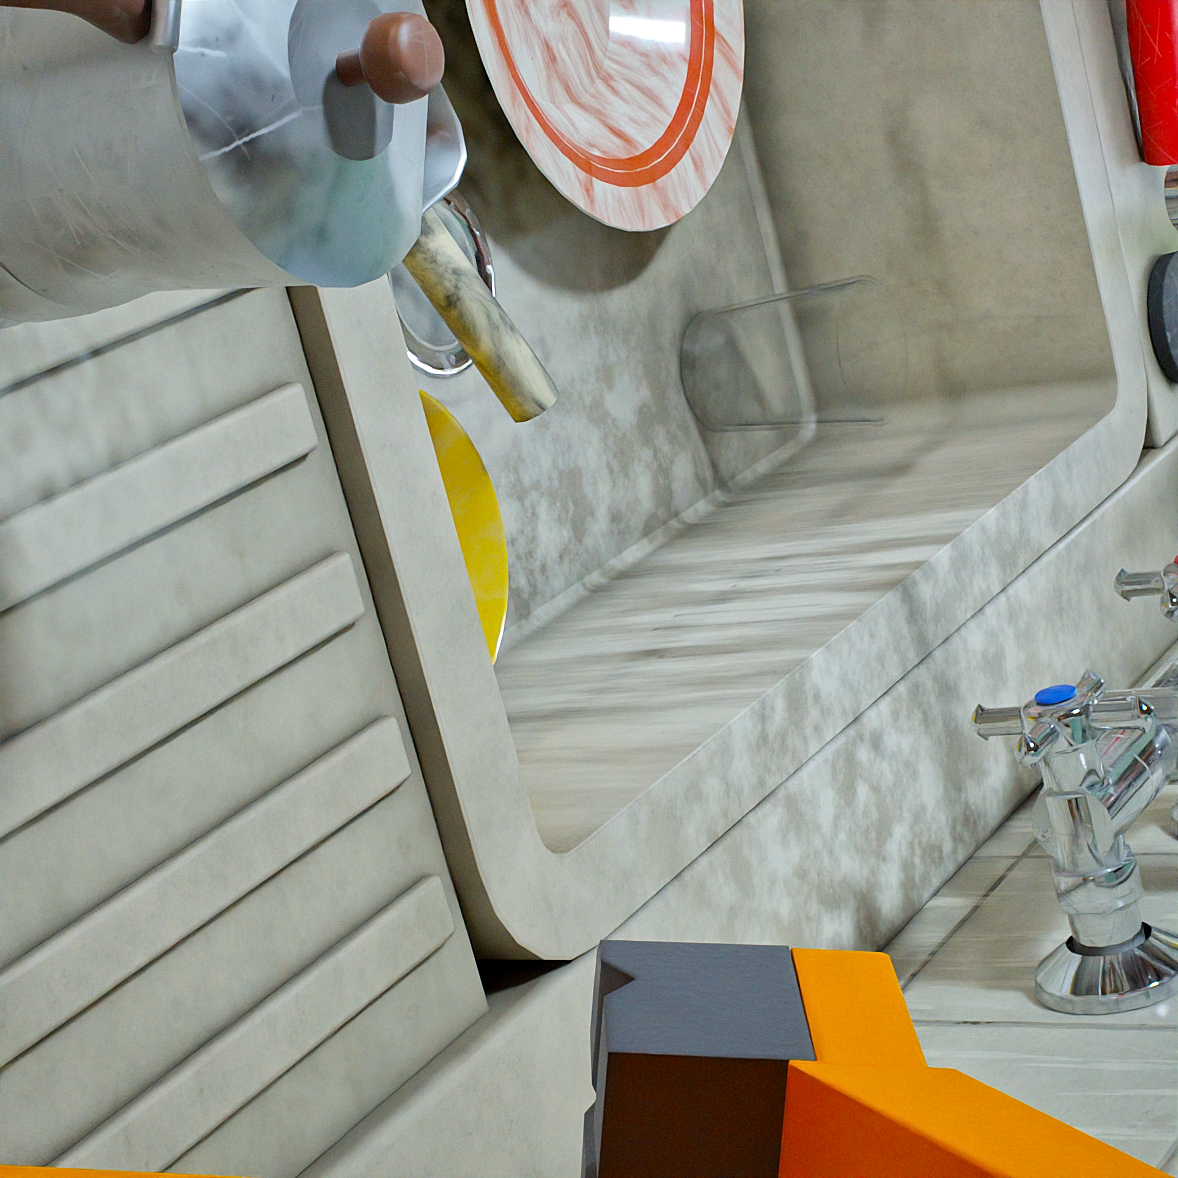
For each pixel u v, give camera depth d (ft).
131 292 2.130
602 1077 0.425
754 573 4.023
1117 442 4.434
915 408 4.655
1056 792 3.354
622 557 4.243
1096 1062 3.235
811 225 4.640
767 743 3.460
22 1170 0.303
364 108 2.021
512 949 3.024
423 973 2.918
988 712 3.394
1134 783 3.400
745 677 3.553
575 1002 3.075
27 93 1.993
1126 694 3.573
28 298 2.122
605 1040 0.423
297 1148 2.732
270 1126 2.701
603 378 4.239
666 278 4.410
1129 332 4.506
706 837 3.326
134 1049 2.554
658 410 4.363
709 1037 0.422
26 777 2.438
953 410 4.615
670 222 4.179
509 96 3.860
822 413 4.750
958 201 4.494
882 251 4.592
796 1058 0.416
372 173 2.028
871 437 4.666
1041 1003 3.421
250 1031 2.657
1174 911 3.585
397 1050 2.873
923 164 4.502
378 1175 2.770
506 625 3.984
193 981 2.626
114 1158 2.495
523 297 4.077
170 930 2.576
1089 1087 3.181
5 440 2.474
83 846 2.518
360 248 2.030
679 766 3.289
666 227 4.421
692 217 4.490
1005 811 4.003
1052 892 3.740
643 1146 0.418
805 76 4.554
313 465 2.827
